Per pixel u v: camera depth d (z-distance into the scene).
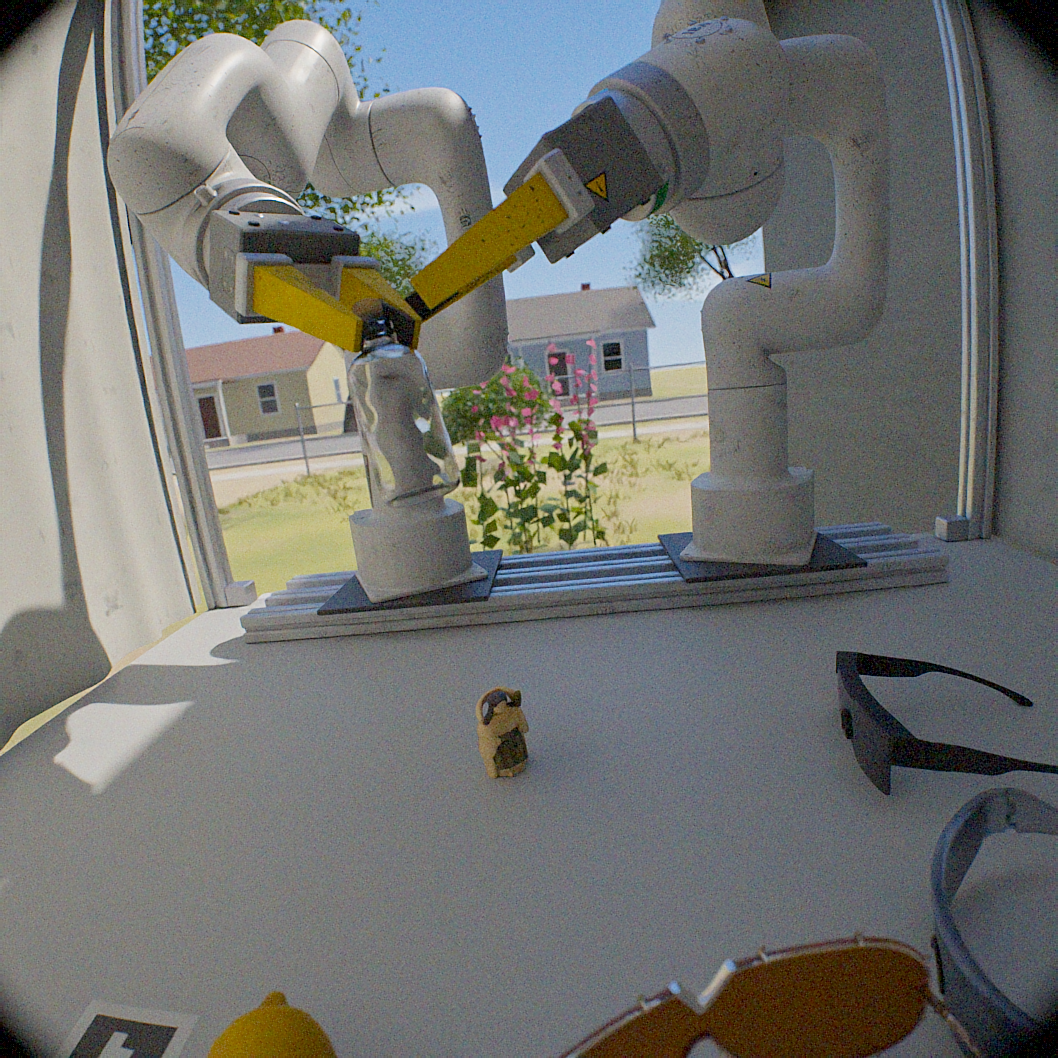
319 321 0.287
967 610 0.532
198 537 0.772
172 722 0.496
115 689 0.571
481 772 0.392
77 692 0.567
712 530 0.639
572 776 0.377
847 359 2.604
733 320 0.589
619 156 0.286
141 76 0.649
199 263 0.347
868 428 2.493
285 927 0.281
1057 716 0.360
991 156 0.609
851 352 2.559
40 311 0.563
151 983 0.249
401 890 0.300
